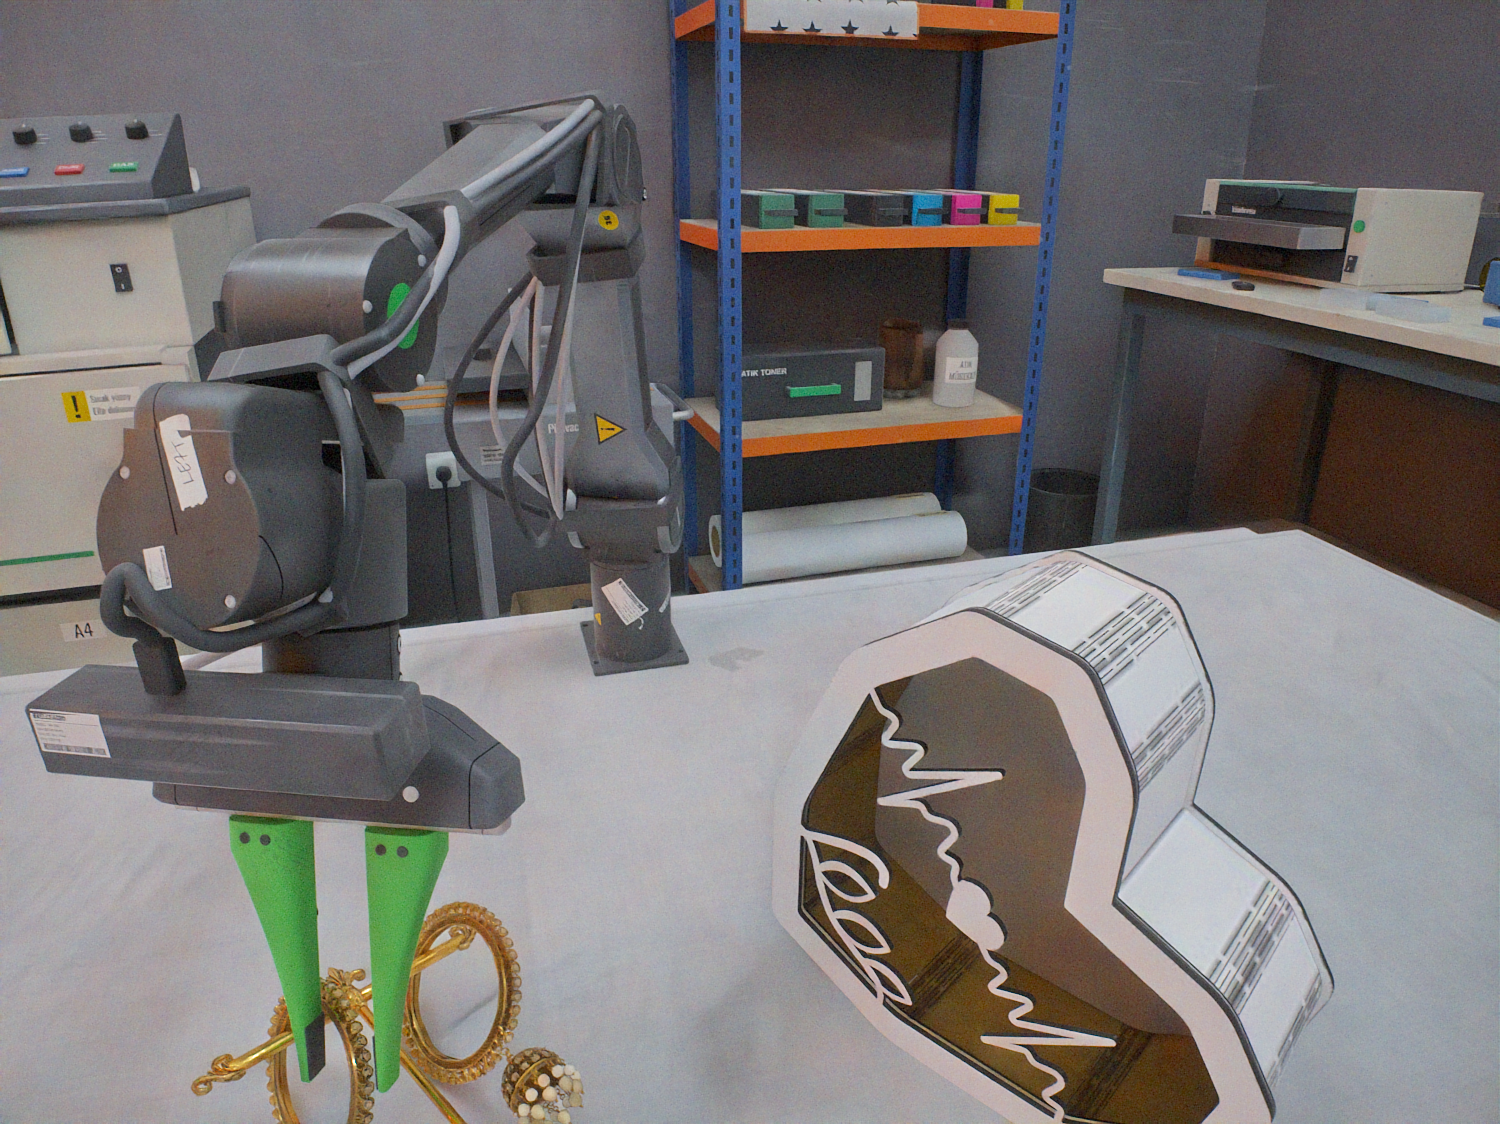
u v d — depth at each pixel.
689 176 2.226
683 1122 0.416
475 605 2.469
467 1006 0.475
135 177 1.263
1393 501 2.356
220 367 0.322
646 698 0.749
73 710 0.294
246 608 0.287
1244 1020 0.336
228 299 0.332
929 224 2.048
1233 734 0.697
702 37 2.120
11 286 1.255
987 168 2.451
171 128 1.392
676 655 0.804
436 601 2.434
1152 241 2.672
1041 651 0.338
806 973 0.496
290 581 0.300
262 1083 0.430
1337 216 1.837
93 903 0.535
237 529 0.279
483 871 0.567
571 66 2.081
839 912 0.454
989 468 2.783
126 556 0.286
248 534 0.279
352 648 0.348
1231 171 2.666
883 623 0.867
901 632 0.382
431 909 0.537
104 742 0.296
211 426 0.279
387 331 0.327
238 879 0.557
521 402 1.647
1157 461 2.958
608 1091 0.431
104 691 0.304
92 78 1.823
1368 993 0.474
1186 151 2.601
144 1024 0.458
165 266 1.305
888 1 1.833
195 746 0.291
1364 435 2.415
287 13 1.886
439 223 0.396
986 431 2.252
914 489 2.733
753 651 0.819
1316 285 1.907
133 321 1.317
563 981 0.490
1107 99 2.478
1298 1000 0.363
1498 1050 0.437
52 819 0.604
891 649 0.386
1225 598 0.912
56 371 1.308
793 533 2.407
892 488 2.710
